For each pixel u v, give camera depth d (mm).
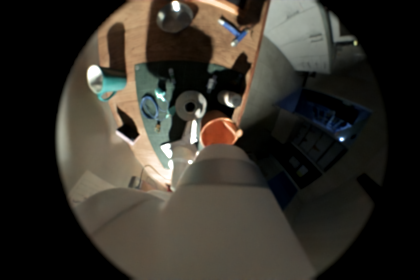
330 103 769
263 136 2004
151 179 383
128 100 119
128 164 191
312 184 984
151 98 157
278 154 2432
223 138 314
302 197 1135
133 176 200
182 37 77
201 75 183
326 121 1761
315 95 1213
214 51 138
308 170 1217
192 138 203
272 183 1605
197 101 194
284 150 2180
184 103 184
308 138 1318
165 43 71
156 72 120
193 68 160
